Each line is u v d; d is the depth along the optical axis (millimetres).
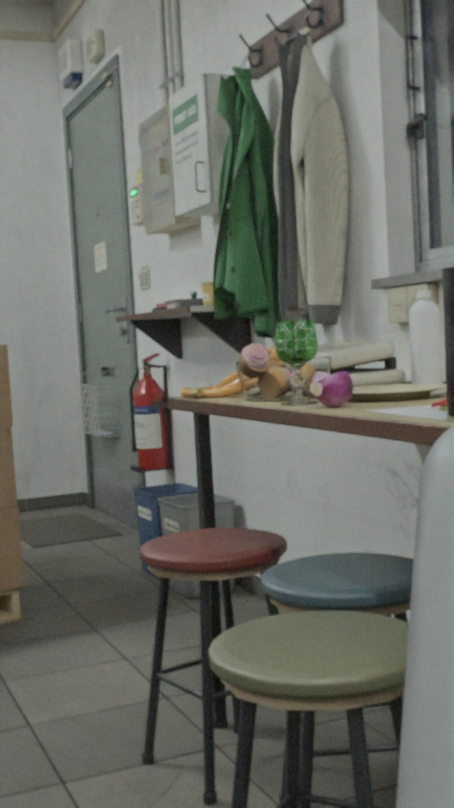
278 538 1975
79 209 5049
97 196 4723
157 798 1887
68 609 3276
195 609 3192
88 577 3713
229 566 1842
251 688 1200
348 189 2530
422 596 275
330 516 2788
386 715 2229
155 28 3792
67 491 5381
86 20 4655
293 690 1173
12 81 5165
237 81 2928
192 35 3451
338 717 2232
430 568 277
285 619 1408
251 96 2880
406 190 2417
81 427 5378
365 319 2526
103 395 4910
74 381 5368
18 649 2871
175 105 3278
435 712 249
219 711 2206
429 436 1266
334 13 2509
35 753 2127
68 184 5152
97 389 4608
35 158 5230
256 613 3105
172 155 3342
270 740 2127
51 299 5298
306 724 1596
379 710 2265
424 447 2325
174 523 3355
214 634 2193
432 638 263
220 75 3064
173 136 3318
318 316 2509
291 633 1341
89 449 5235
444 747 242
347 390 1608
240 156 2840
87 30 4653
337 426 1490
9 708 2403
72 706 2393
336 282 2522
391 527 2490
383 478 2507
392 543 2492
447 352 1277
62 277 5316
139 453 3964
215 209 3239
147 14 3864
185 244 3680
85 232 4977
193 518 3289
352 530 2677
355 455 2629
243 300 2848
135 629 3005
